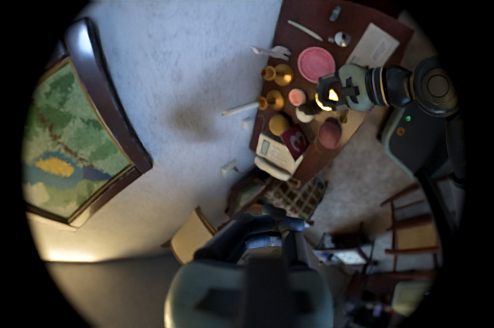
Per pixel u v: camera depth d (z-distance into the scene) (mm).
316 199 962
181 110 283
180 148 379
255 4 111
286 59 270
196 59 195
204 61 214
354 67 77
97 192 140
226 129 502
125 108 145
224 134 517
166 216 573
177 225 779
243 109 327
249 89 414
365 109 106
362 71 69
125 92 123
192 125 354
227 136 543
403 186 342
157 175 360
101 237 179
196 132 389
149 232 512
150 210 425
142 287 325
